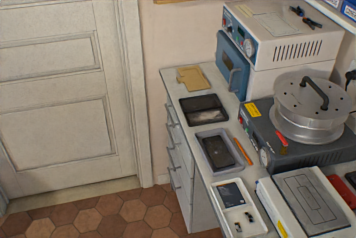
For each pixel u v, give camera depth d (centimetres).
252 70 124.0
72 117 182.9
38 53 155.3
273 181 99.3
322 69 129.1
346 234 86.4
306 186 96.7
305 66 126.1
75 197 212.1
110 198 211.0
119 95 180.1
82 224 197.4
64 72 165.4
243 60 125.8
